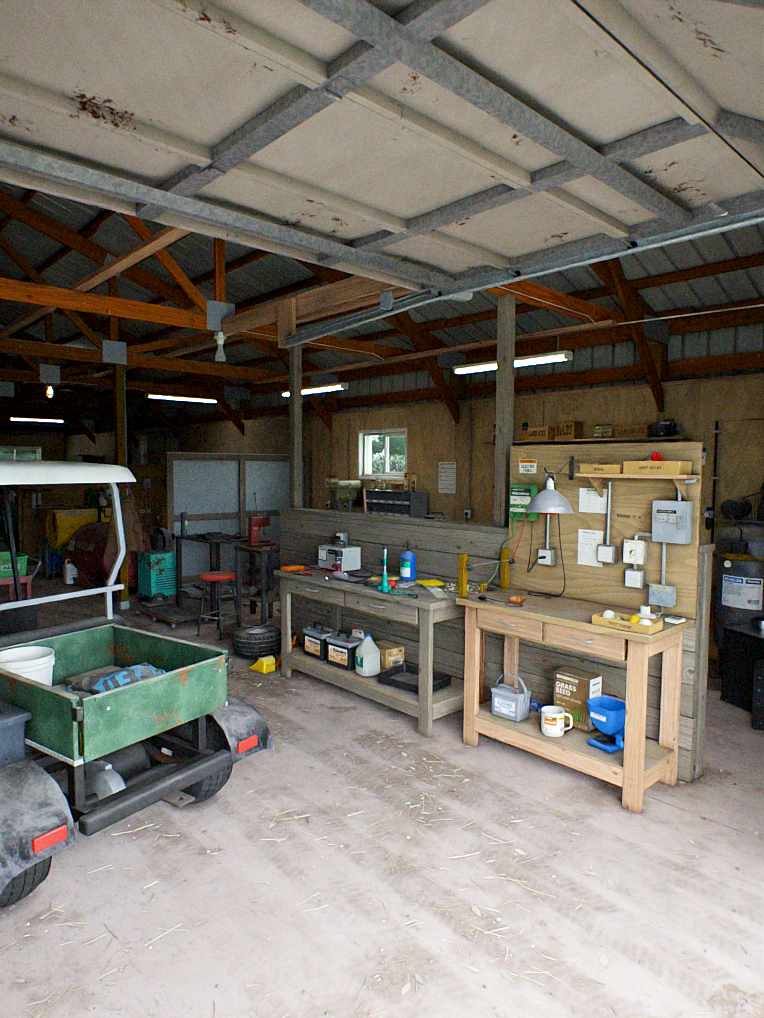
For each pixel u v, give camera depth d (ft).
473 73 5.293
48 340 29.970
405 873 8.839
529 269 10.645
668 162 7.107
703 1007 6.617
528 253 10.216
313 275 22.670
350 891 8.454
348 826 9.995
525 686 13.889
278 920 7.898
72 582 30.193
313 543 19.249
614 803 10.710
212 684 9.343
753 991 6.818
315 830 9.878
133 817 10.195
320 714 14.518
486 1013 6.550
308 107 5.838
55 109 5.874
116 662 11.124
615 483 12.131
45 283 22.486
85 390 46.447
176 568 25.146
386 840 9.624
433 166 7.261
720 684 16.632
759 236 15.348
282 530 20.523
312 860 9.120
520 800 10.803
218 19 4.719
